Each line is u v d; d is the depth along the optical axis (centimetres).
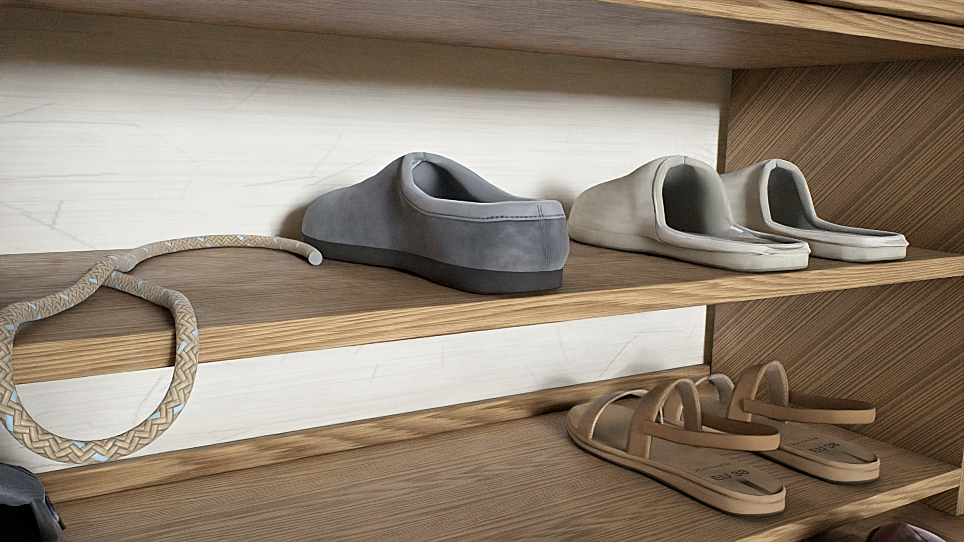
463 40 77.1
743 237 73.4
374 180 63.8
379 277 59.3
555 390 95.6
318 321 46.6
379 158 81.6
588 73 93.2
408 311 49.4
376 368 84.7
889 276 73.7
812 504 73.1
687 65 97.5
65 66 66.6
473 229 53.7
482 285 53.8
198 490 72.3
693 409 80.2
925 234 83.9
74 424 70.6
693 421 80.6
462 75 85.1
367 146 80.8
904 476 79.8
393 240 62.0
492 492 73.6
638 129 98.1
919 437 85.7
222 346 44.0
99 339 40.8
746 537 66.7
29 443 36.3
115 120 69.0
